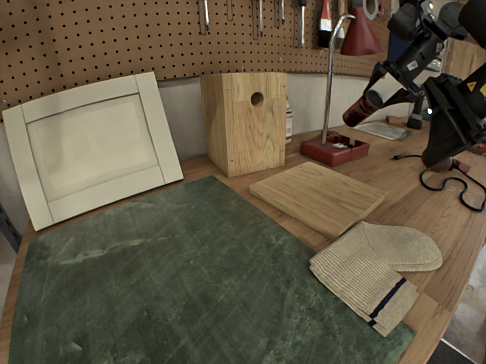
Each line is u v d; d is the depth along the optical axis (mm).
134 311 244
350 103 916
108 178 441
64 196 397
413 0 684
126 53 413
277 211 400
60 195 397
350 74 798
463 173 503
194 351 206
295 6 542
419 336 193
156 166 480
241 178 512
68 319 229
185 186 490
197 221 383
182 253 322
